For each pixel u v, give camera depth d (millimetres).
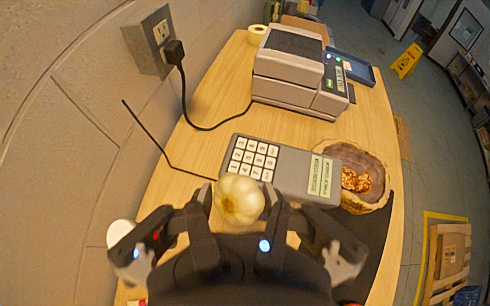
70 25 111
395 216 369
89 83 182
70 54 132
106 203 267
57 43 105
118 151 285
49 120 130
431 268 909
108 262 269
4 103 58
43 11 63
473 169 1492
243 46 626
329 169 235
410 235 1137
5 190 67
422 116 1809
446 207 1239
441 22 2754
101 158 243
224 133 450
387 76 2093
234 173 151
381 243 337
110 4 153
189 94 524
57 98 135
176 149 424
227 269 66
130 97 282
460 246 851
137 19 177
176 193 378
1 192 61
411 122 1725
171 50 227
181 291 54
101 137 235
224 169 227
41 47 85
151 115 366
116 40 200
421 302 809
